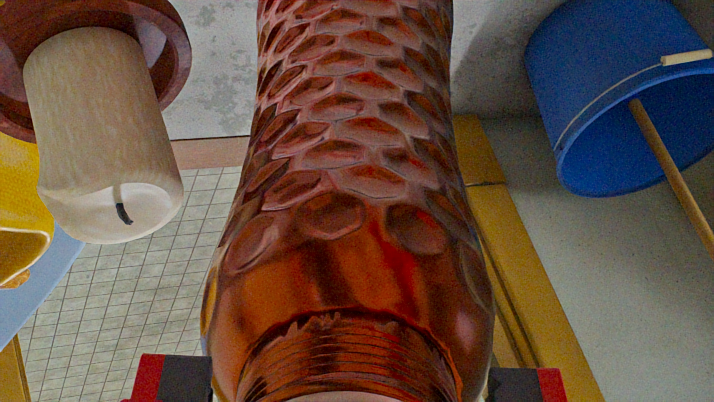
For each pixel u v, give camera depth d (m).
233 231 0.312
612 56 2.218
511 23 2.331
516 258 2.351
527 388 0.258
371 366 0.258
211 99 2.237
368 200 0.291
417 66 0.385
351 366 0.257
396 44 0.383
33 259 0.706
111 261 2.571
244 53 2.161
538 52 2.353
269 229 0.292
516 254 2.357
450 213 0.310
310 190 0.300
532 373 0.263
